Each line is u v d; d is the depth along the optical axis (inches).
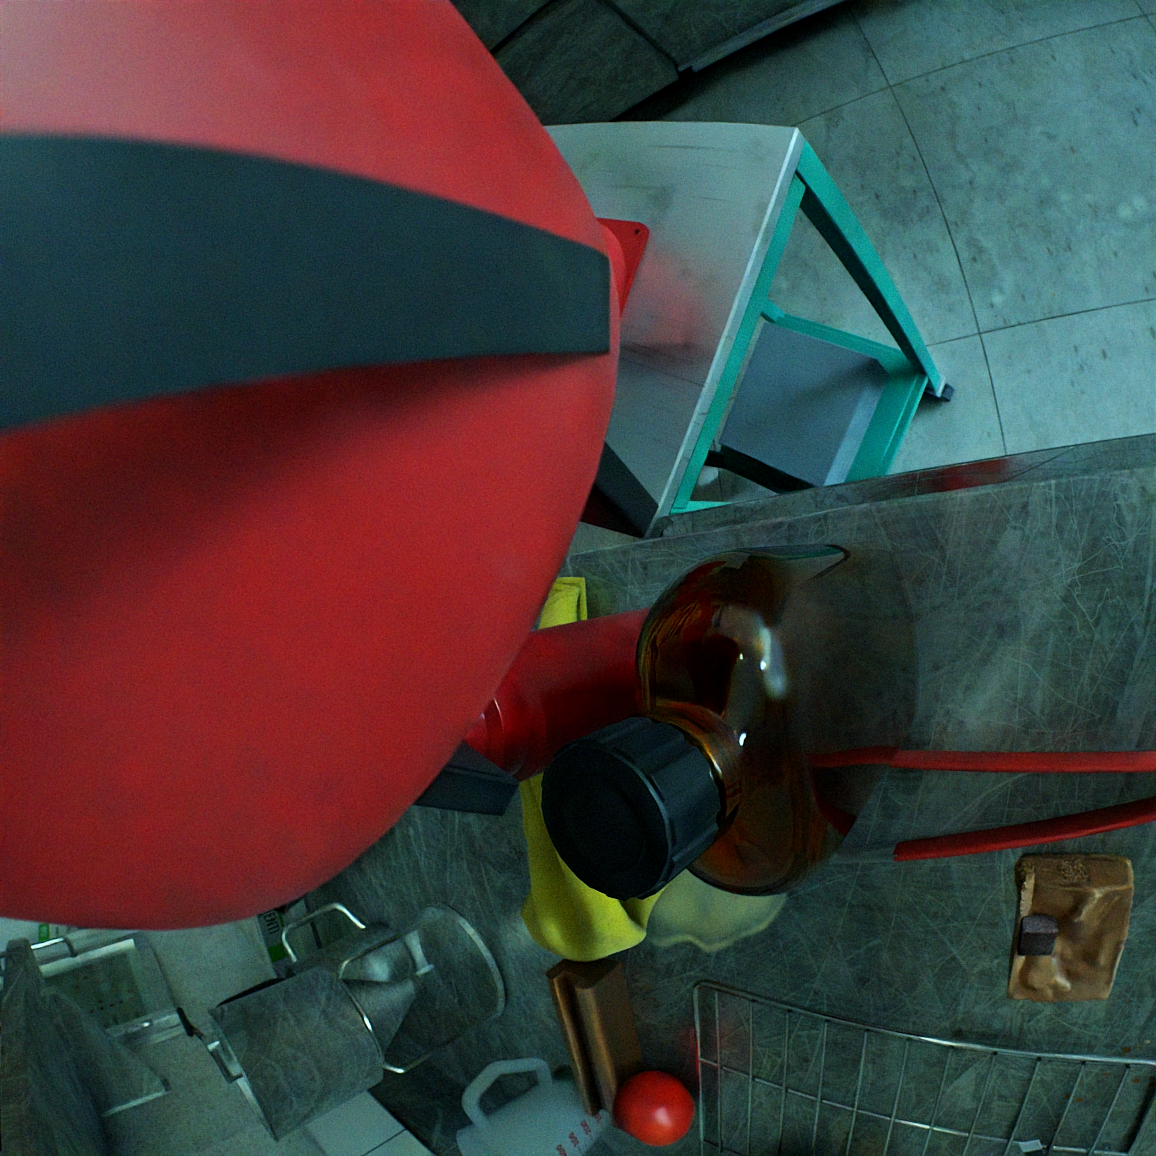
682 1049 13.87
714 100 43.51
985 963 8.53
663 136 13.94
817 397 31.05
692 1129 13.80
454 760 2.27
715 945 12.92
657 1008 14.39
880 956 10.08
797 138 11.58
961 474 10.03
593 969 15.04
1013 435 32.91
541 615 15.91
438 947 22.04
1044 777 7.95
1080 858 7.29
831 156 37.81
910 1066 9.44
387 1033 16.79
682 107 45.84
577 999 15.03
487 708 7.36
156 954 35.09
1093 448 8.16
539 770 7.91
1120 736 7.01
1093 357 28.10
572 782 4.04
